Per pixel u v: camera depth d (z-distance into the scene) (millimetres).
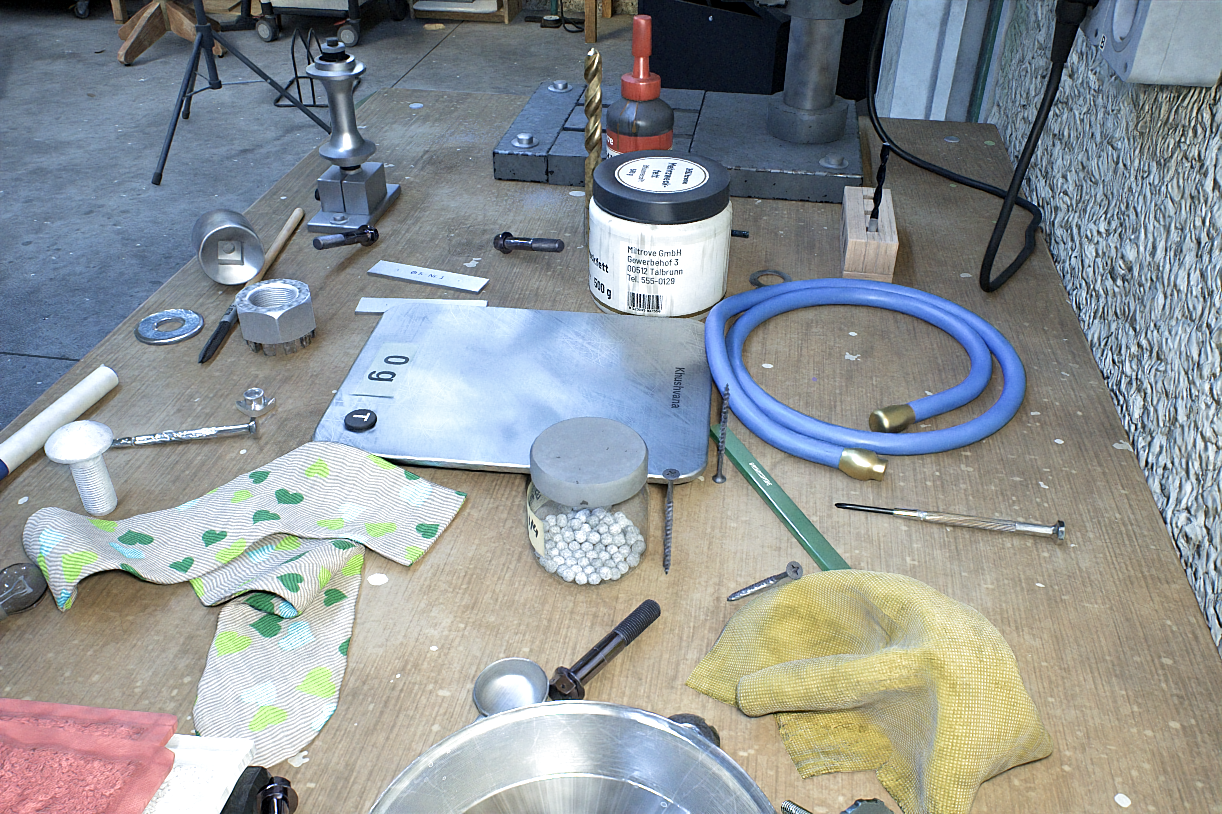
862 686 392
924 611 396
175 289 744
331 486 549
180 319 702
